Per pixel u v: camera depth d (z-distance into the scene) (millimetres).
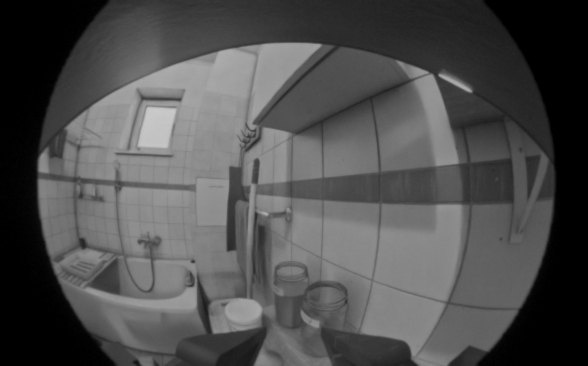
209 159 1009
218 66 1029
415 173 186
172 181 1073
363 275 244
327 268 330
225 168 1071
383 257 217
